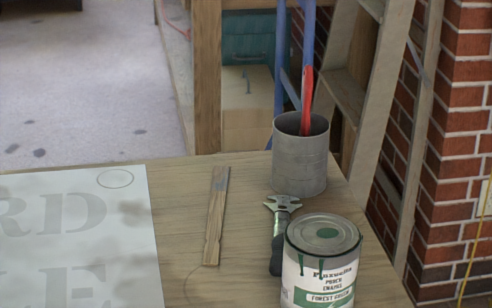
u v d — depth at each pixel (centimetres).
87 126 319.2
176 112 331.3
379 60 187.0
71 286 113.9
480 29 181.7
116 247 122.9
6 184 138.8
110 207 133.0
